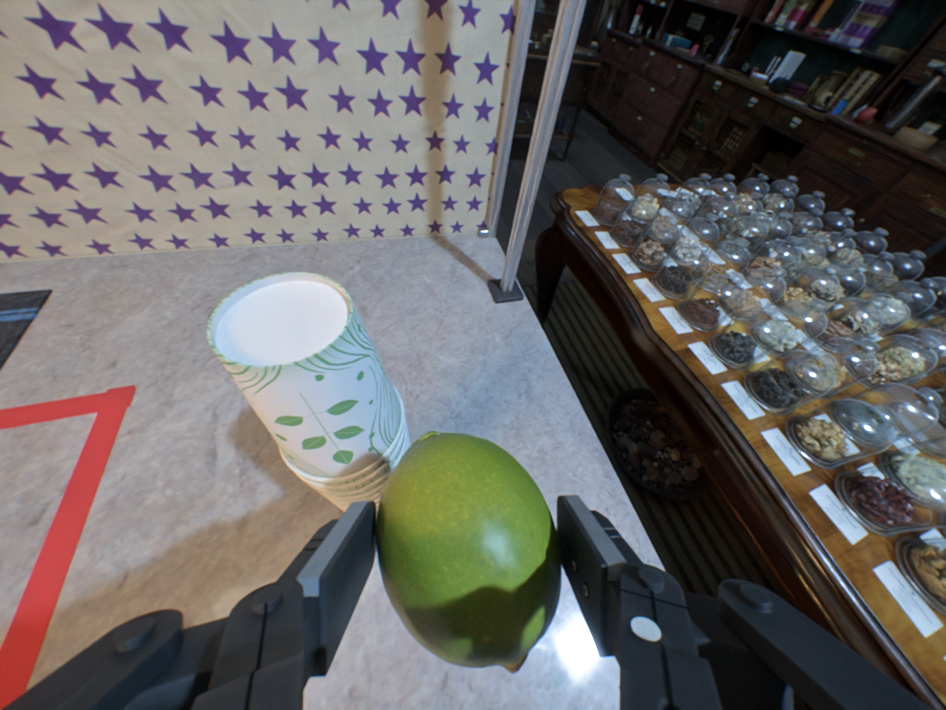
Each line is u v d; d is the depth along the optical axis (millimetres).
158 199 515
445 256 690
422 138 563
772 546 568
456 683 301
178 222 550
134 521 340
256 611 58
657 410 1391
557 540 98
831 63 2180
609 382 1518
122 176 479
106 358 444
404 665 304
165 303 514
